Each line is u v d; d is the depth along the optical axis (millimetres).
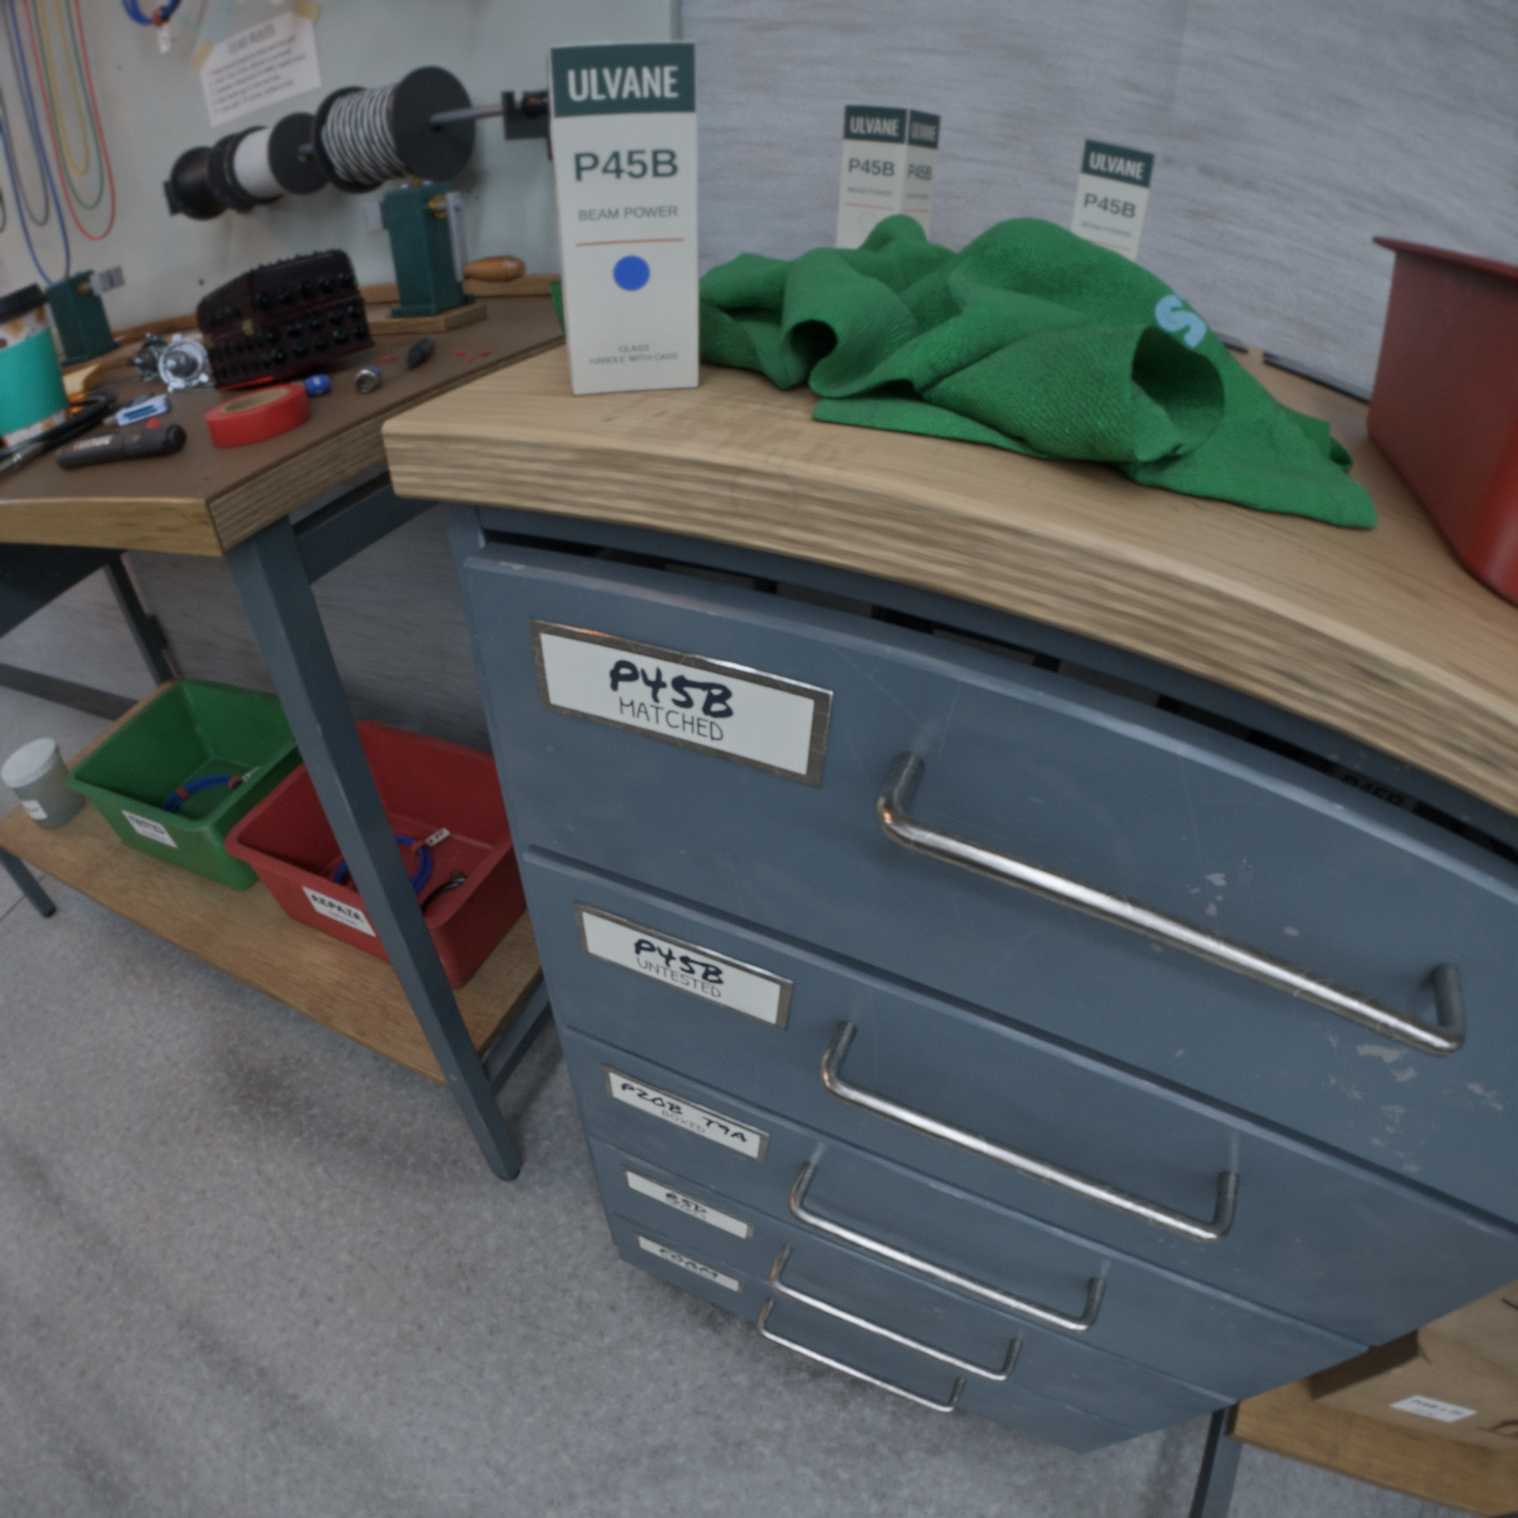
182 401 506
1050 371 198
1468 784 174
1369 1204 315
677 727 305
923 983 353
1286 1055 282
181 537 373
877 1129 461
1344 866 217
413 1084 1186
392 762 1095
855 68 420
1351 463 252
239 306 425
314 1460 877
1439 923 210
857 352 238
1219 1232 330
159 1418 892
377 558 1053
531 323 561
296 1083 1186
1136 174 329
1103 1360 568
